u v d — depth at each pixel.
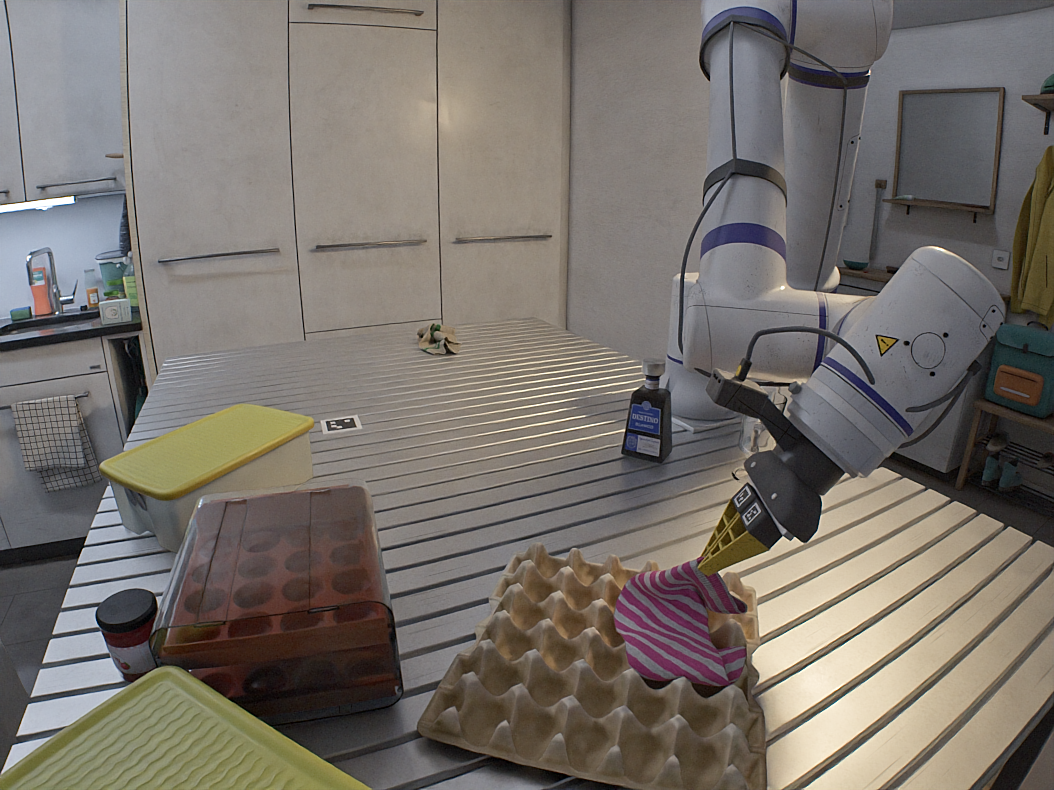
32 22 1.533
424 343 1.786
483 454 1.052
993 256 2.456
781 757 0.445
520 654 0.579
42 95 1.623
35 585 1.754
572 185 2.434
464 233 2.288
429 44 2.001
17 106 1.603
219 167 1.811
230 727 0.363
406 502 0.883
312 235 2.026
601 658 0.561
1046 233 2.122
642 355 2.176
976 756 0.411
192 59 1.659
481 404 1.300
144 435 1.103
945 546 0.734
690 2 1.641
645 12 1.834
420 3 1.937
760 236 0.595
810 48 0.761
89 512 1.901
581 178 2.365
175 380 1.456
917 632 0.578
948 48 2.417
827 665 0.546
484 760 0.461
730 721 0.470
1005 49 2.168
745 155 0.635
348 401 1.317
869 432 0.430
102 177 1.813
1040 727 0.685
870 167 3.010
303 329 2.173
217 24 1.657
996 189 2.380
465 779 0.437
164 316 1.864
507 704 0.494
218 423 0.910
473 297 2.386
